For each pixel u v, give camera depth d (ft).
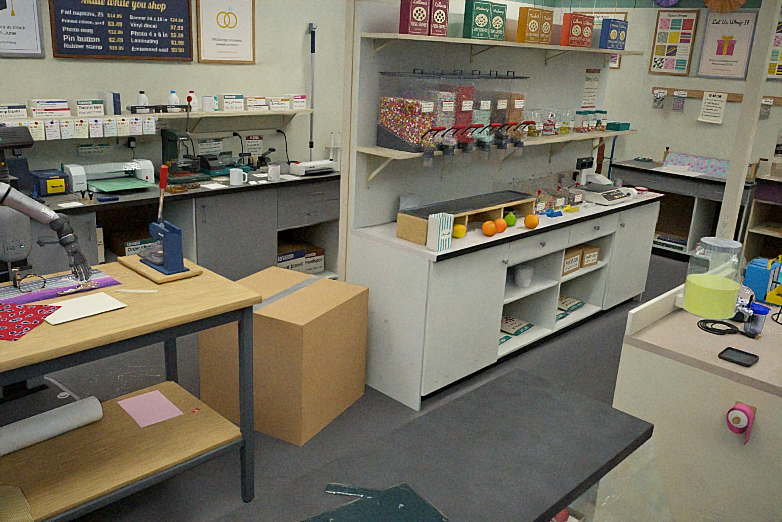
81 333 6.988
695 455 7.376
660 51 22.173
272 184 14.857
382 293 11.767
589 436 3.733
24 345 6.656
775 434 6.756
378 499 3.120
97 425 8.846
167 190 13.408
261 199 14.866
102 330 7.085
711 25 20.961
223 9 15.332
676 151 22.418
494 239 11.833
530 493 3.221
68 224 8.216
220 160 15.288
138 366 12.719
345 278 12.442
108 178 13.842
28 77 12.857
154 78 14.612
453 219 11.004
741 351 7.346
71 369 12.468
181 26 14.704
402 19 10.880
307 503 3.067
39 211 8.036
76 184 12.994
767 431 6.804
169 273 8.596
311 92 17.340
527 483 3.295
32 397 9.881
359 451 3.482
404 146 11.310
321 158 18.482
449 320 11.572
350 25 11.167
